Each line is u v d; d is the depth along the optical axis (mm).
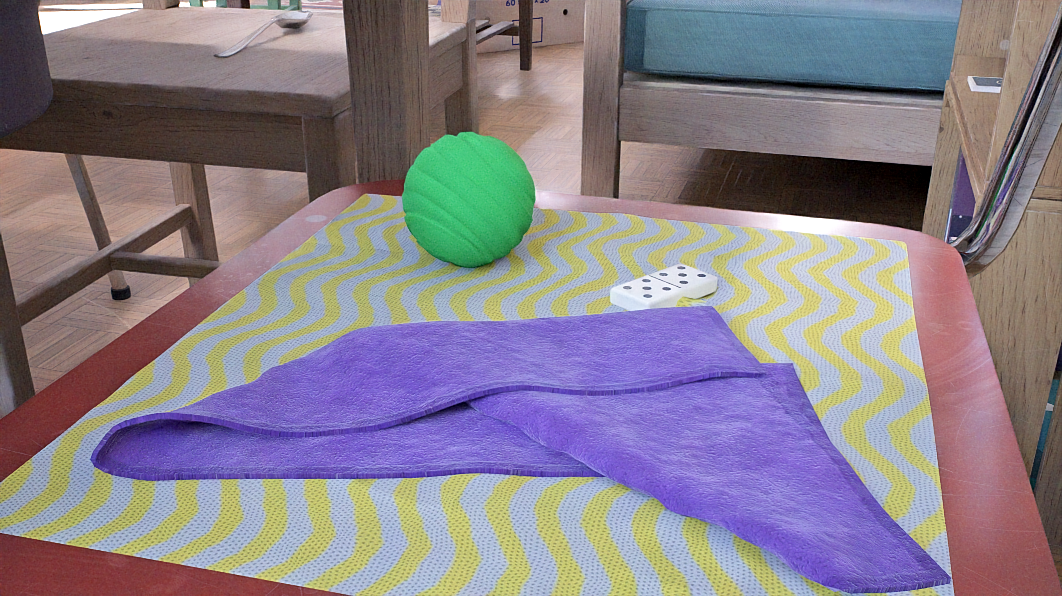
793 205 2016
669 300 466
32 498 336
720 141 1706
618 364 402
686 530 322
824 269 517
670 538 318
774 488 332
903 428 378
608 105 1729
